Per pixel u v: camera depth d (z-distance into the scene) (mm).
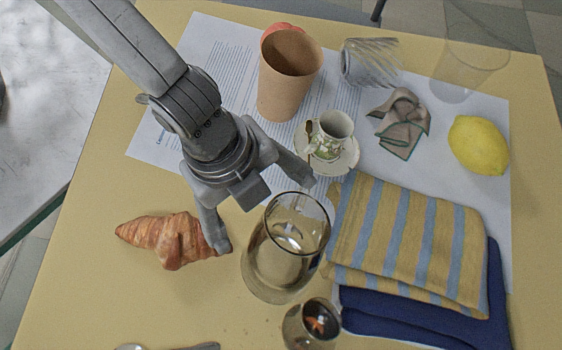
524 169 833
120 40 408
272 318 697
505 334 660
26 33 1057
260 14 1039
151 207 791
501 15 2058
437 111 900
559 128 880
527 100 915
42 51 1029
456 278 697
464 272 702
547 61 1916
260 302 709
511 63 966
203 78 429
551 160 843
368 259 718
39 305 705
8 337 1344
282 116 865
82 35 1981
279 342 679
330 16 1425
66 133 914
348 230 751
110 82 934
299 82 777
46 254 747
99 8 404
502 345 651
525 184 817
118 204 793
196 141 460
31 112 941
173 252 700
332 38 1001
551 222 779
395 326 666
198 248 718
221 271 734
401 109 892
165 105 424
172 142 858
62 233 766
